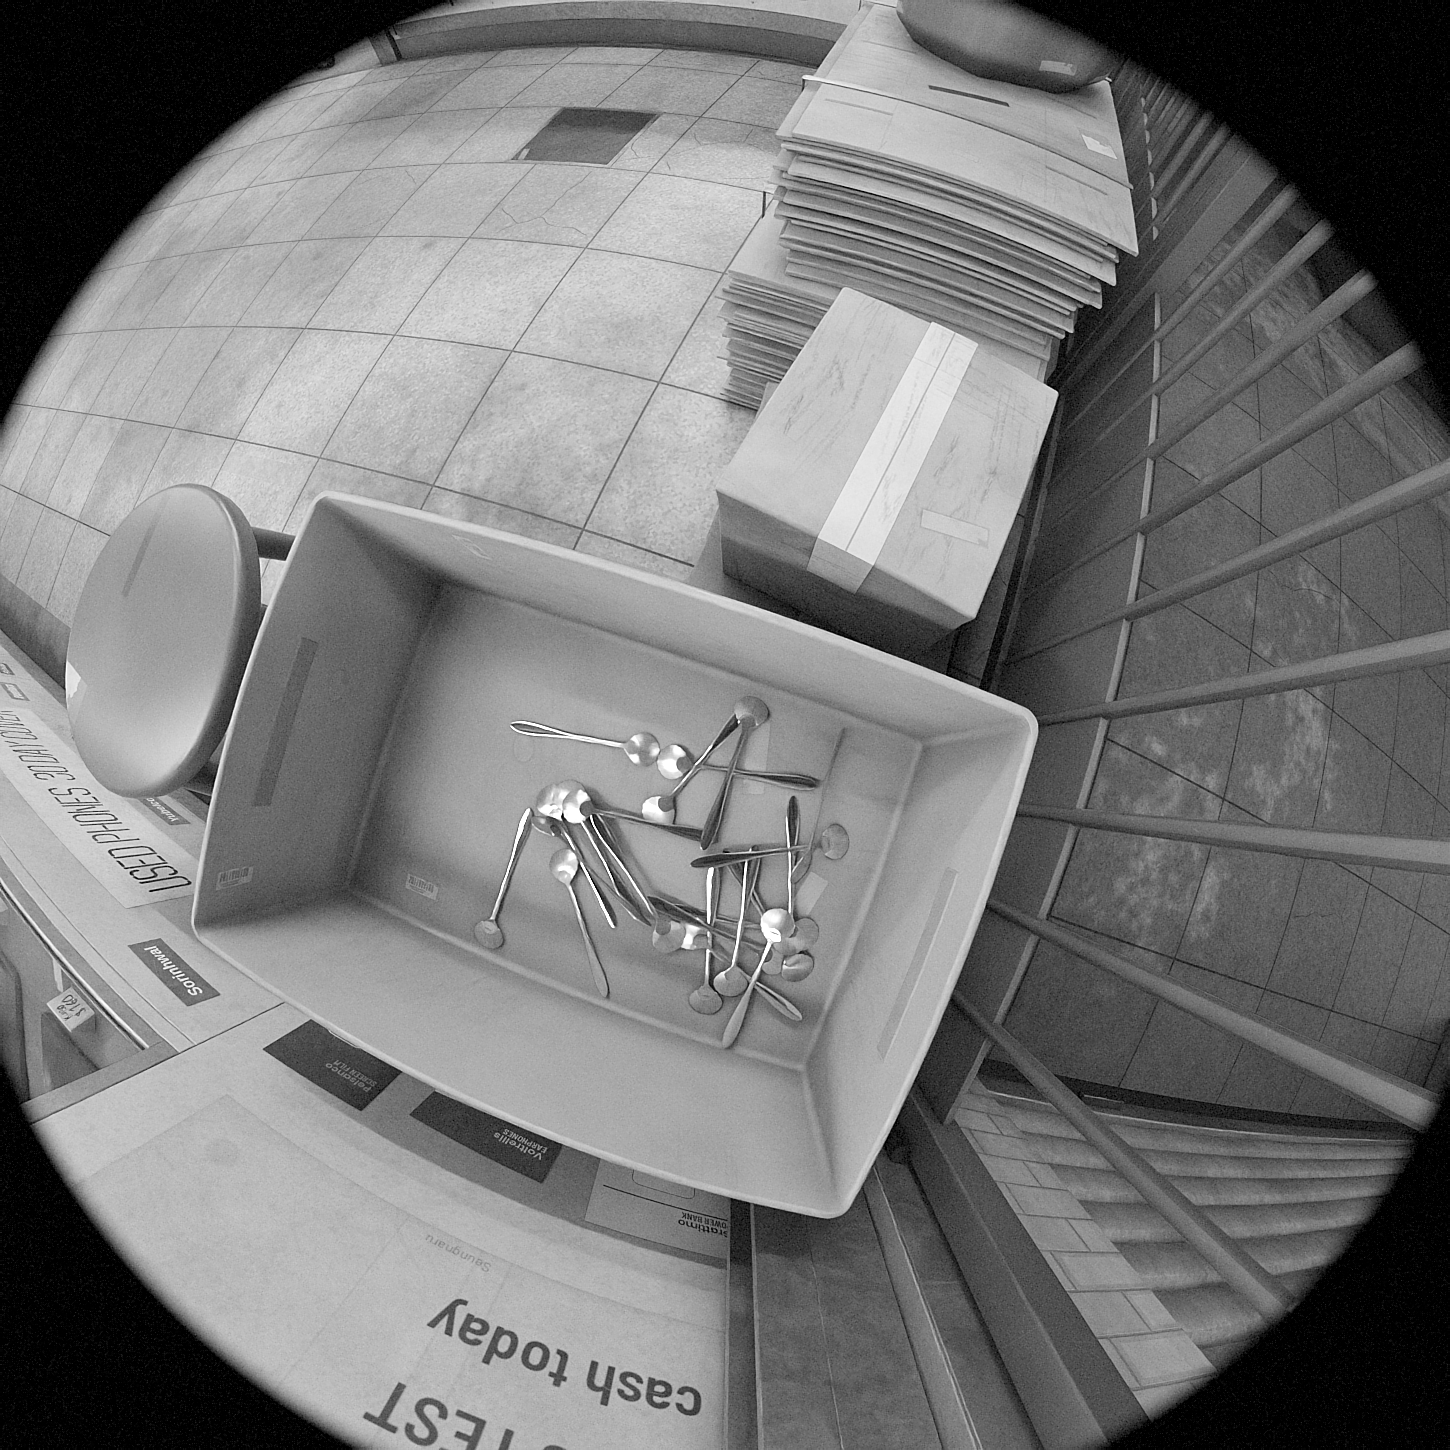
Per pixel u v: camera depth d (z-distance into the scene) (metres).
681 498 0.781
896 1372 0.197
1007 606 0.698
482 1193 0.321
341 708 0.345
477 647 0.418
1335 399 0.196
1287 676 0.226
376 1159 0.303
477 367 0.799
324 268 0.826
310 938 0.309
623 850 0.409
